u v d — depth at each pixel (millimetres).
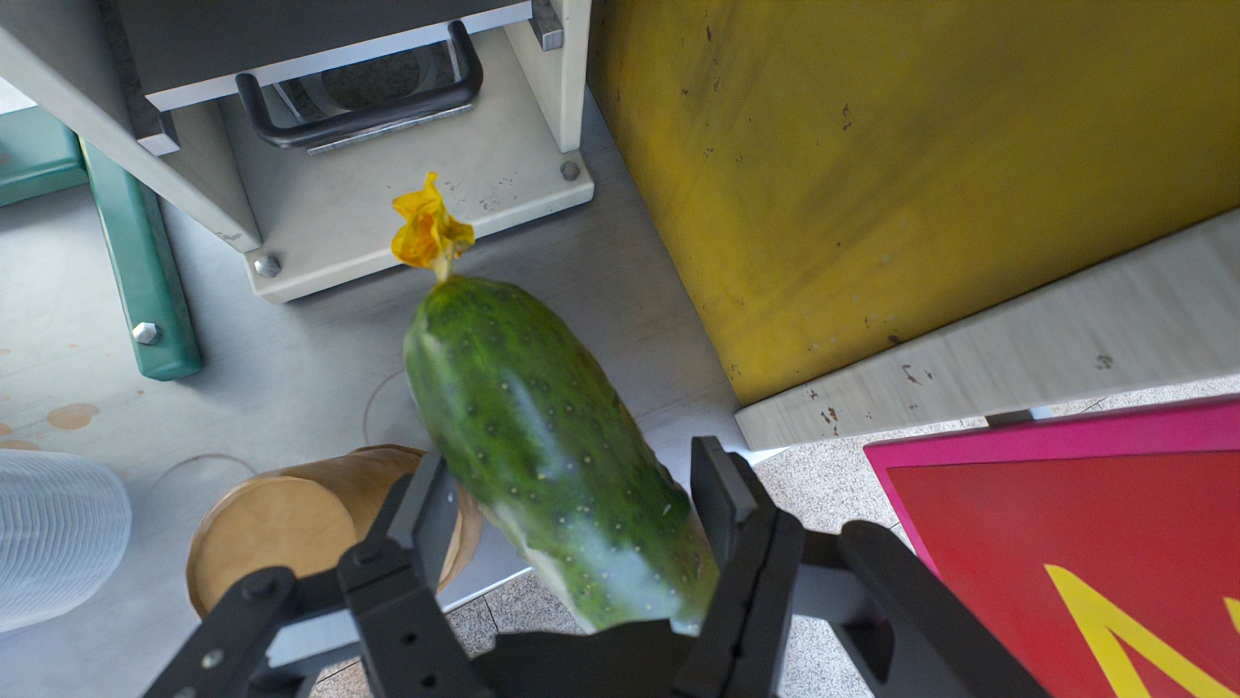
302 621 99
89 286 353
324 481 178
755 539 109
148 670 305
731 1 227
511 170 375
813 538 116
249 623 91
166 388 343
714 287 350
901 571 100
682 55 280
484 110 385
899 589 96
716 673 76
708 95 271
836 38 182
